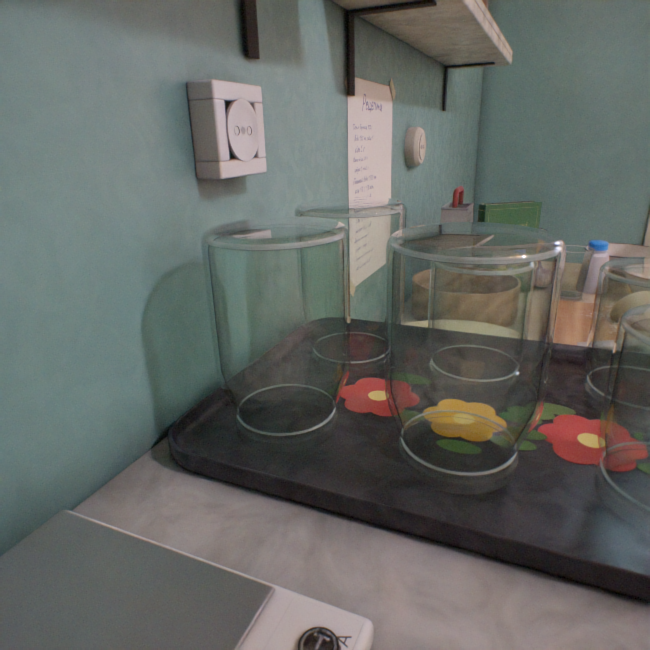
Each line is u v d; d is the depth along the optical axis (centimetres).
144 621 22.6
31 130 27.5
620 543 28.3
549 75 166.7
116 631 22.2
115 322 34.6
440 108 119.3
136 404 37.4
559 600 25.3
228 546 29.3
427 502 31.9
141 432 38.2
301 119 56.0
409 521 29.1
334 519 31.1
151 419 39.1
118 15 31.8
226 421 41.8
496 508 31.2
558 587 26.1
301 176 57.6
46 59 27.8
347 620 22.7
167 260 38.7
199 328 43.4
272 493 33.0
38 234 28.6
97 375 33.7
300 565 27.9
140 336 37.0
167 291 39.1
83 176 30.9
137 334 36.7
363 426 40.5
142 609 23.2
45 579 25.0
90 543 27.2
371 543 29.2
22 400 28.9
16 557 26.4
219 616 22.8
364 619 22.8
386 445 37.9
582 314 90.9
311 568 27.6
